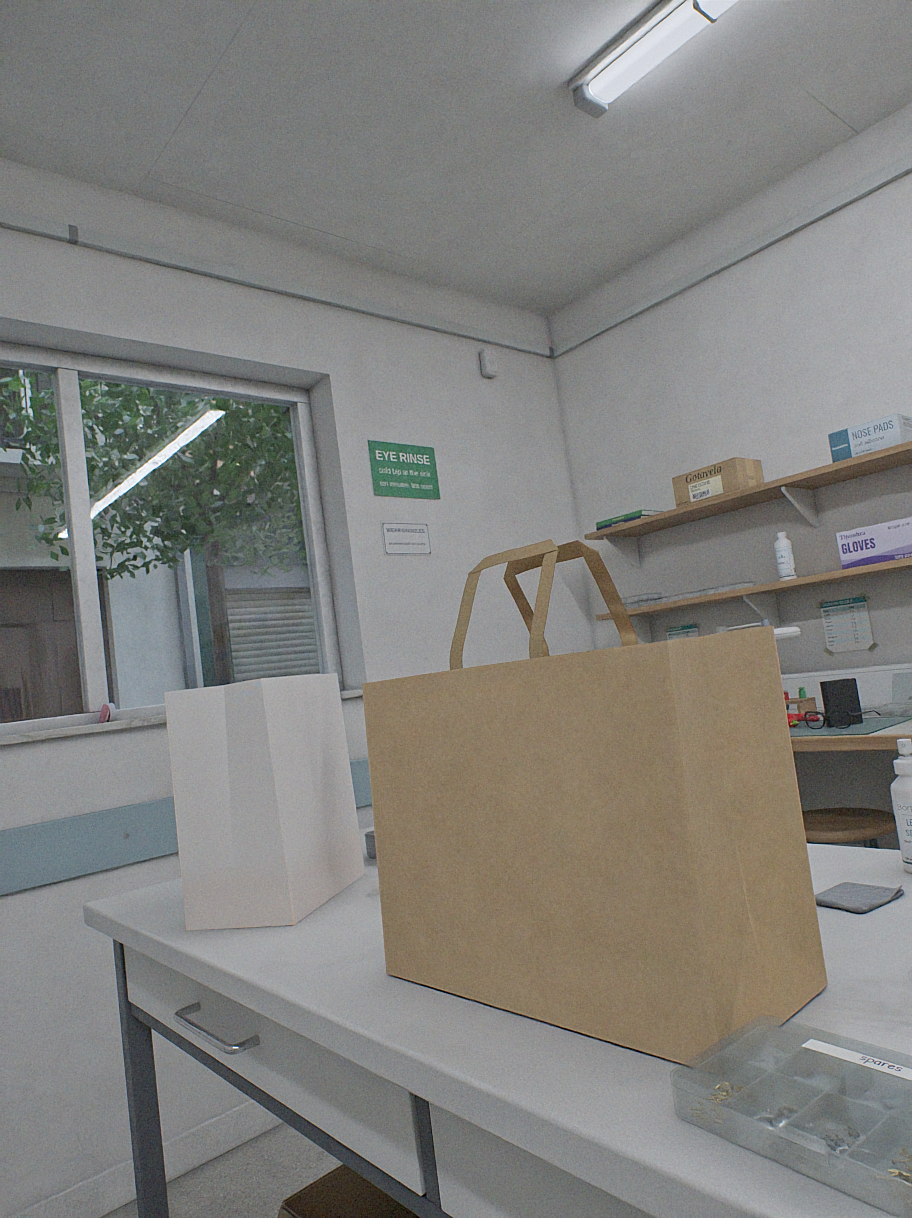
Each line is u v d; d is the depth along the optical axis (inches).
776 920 23.04
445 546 115.94
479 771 26.53
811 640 106.29
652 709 21.28
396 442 112.82
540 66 80.90
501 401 128.11
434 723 28.28
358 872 45.71
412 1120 25.69
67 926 77.44
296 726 41.06
